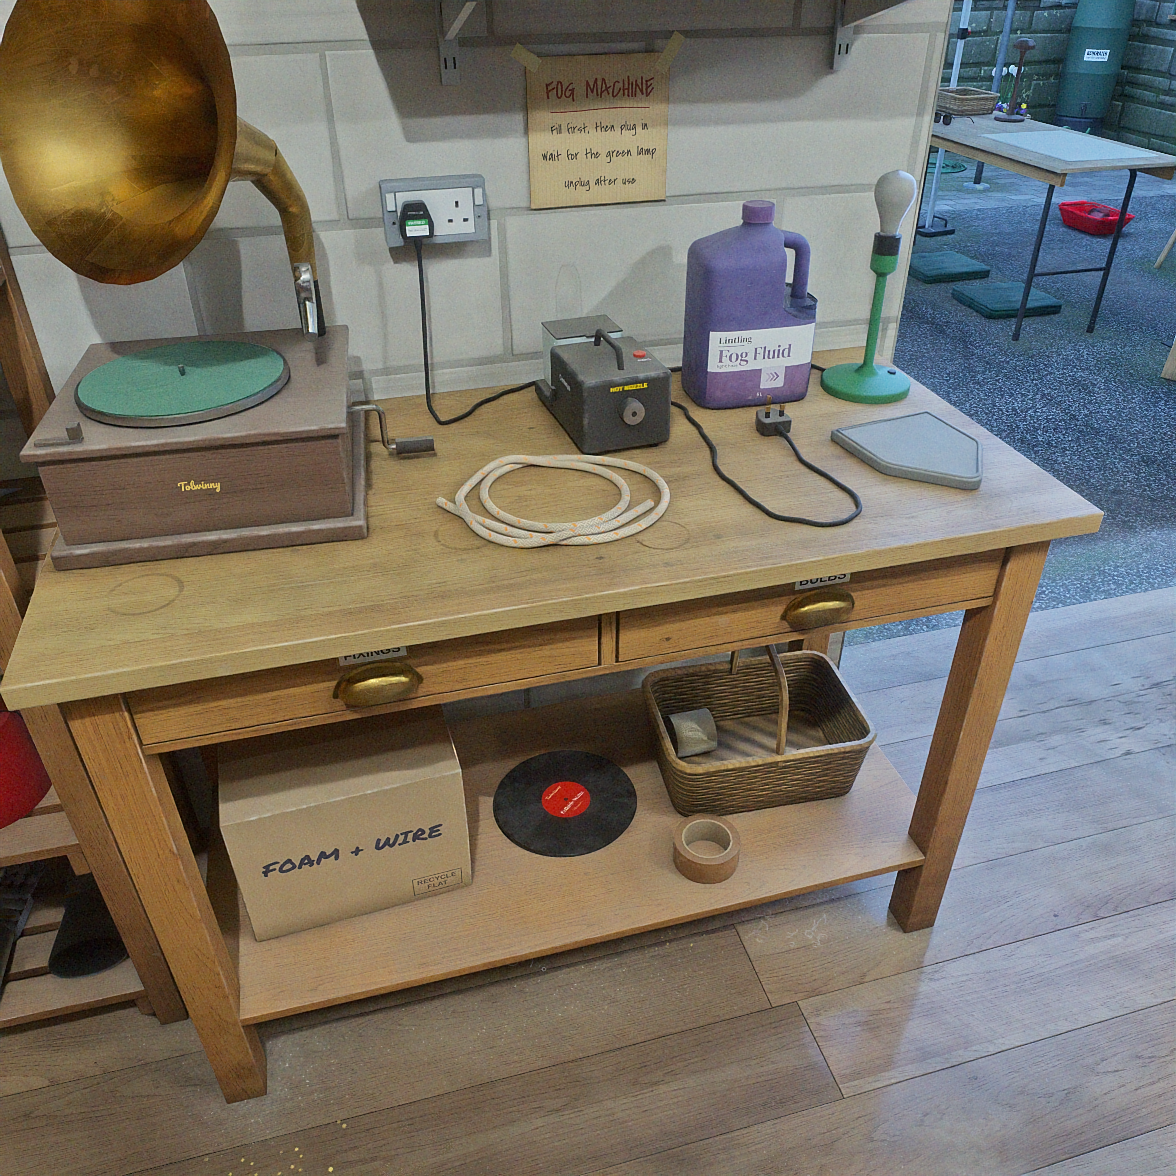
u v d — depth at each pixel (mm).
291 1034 1570
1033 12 7267
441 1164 1402
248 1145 1425
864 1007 1602
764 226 1387
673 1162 1402
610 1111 1464
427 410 1499
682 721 1756
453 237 1395
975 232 5658
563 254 1494
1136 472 3160
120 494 1106
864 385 1519
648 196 1475
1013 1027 1569
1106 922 1733
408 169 1371
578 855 1616
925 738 2133
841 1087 1491
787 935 1719
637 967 1669
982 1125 1440
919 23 1446
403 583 1104
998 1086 1488
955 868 1838
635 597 1101
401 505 1253
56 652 1003
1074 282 4854
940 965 1665
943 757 1506
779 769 1627
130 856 1158
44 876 1711
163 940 1248
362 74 1292
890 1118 1450
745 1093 1485
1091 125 7275
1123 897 1777
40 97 1037
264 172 1166
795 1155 1408
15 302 1289
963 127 4367
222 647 1008
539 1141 1428
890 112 1507
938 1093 1481
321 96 1293
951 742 1478
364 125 1326
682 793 1637
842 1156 1406
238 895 1554
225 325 1420
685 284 1573
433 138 1358
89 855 1351
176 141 1120
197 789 1871
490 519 1221
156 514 1128
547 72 1345
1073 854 1862
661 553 1152
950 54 7269
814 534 1185
